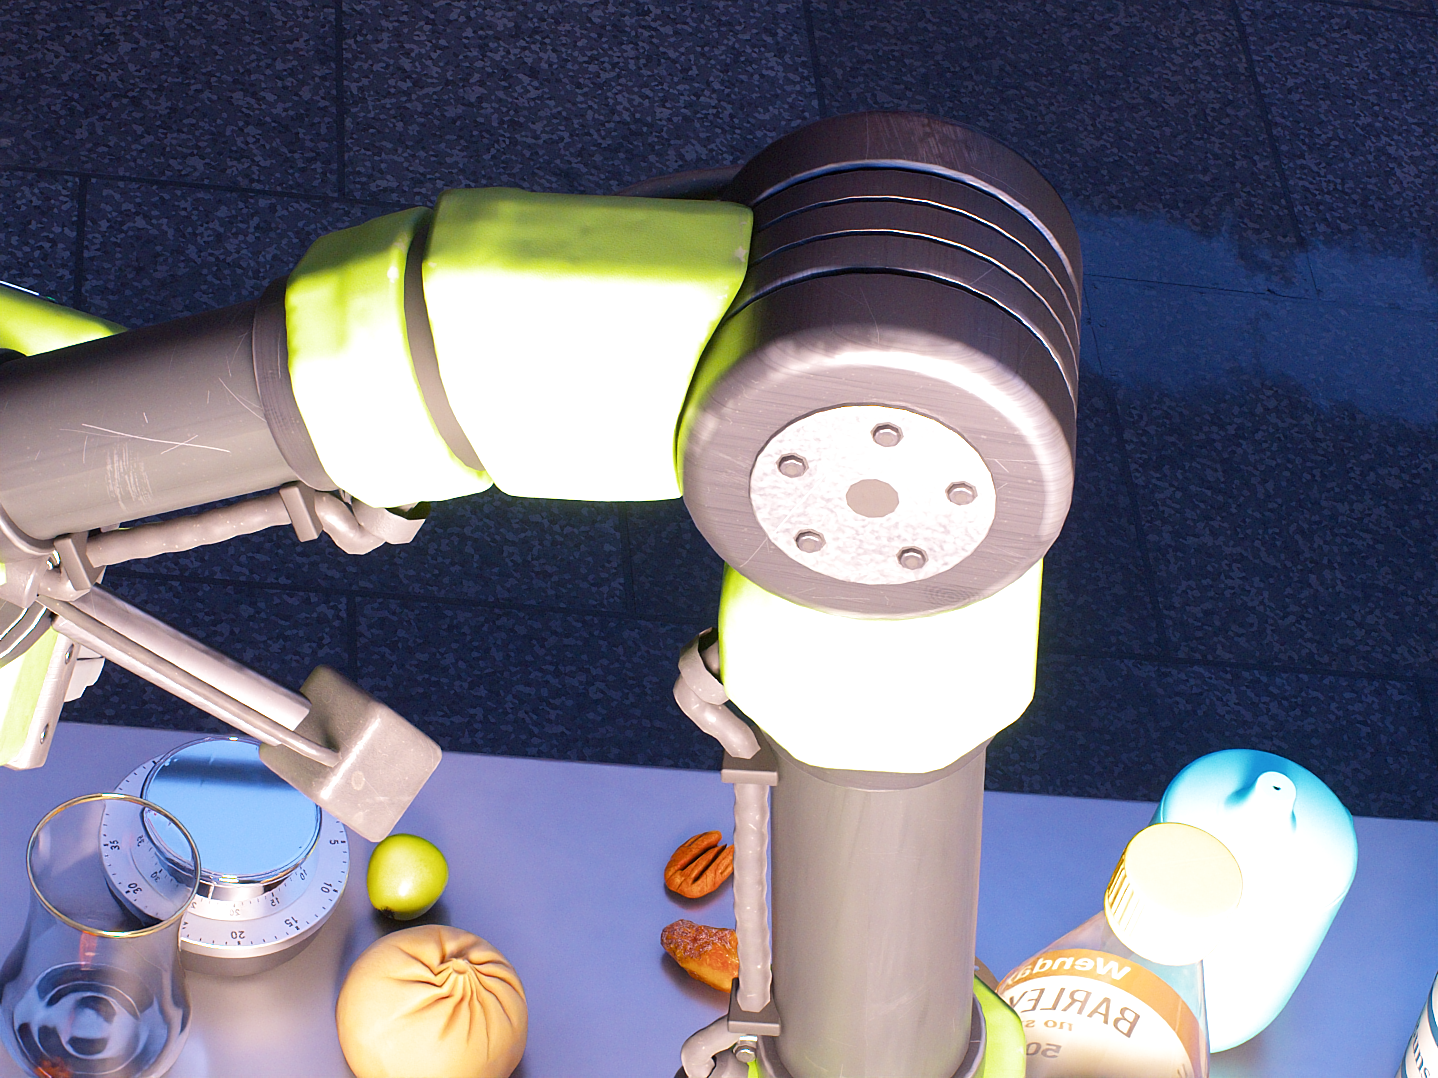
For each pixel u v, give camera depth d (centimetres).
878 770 66.0
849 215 60.7
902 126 62.2
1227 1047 121.8
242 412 63.2
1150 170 311.8
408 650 258.8
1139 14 326.2
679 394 60.7
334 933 118.9
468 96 299.3
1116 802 129.9
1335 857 117.4
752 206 62.5
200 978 116.6
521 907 121.3
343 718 74.3
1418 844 131.7
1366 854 130.8
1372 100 325.4
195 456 63.8
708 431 60.2
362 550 65.0
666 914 122.4
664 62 307.4
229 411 63.3
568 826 123.9
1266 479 289.4
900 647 63.6
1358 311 305.5
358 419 61.9
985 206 61.4
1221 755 119.5
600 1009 119.2
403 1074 113.3
